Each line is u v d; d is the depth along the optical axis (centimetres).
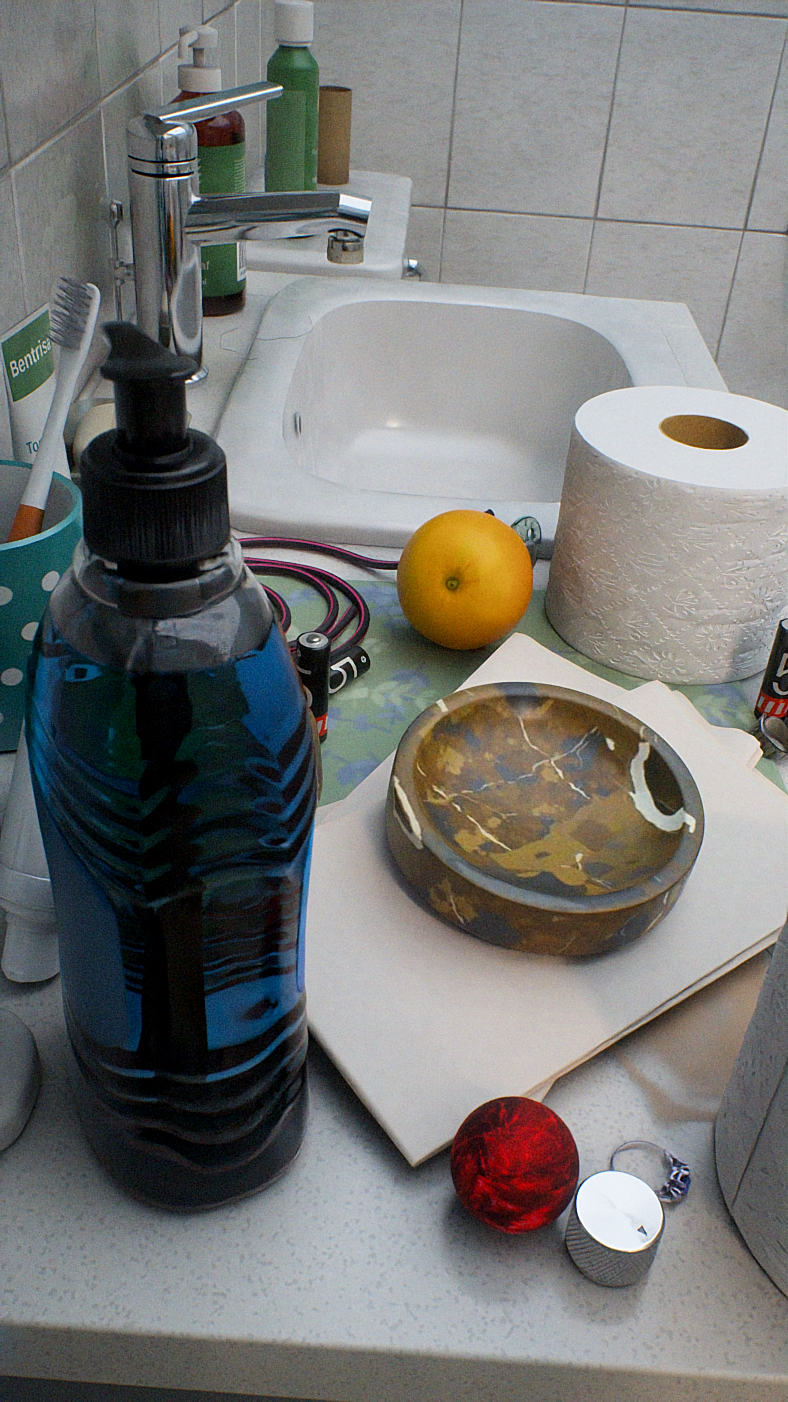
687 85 157.9
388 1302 33.0
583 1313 33.1
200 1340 32.1
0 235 64.8
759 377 179.2
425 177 165.6
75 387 81.2
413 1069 37.5
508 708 46.3
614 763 45.6
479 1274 33.8
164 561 26.1
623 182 164.9
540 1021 39.3
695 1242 35.0
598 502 55.4
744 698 57.4
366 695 55.7
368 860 43.6
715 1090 39.3
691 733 50.5
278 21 114.4
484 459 104.2
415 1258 34.1
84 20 77.0
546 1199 33.0
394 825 42.0
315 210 78.5
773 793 48.6
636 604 56.2
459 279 173.1
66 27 73.4
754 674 59.5
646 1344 32.5
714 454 54.9
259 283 105.4
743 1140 34.5
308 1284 33.3
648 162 163.3
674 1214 35.6
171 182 77.1
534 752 45.9
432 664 58.1
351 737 53.1
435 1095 37.0
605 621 57.6
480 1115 34.2
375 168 165.3
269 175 121.9
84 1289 32.8
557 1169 33.2
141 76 93.0
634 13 153.5
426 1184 35.9
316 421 97.3
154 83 97.4
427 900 41.3
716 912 43.4
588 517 56.3
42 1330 32.1
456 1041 38.5
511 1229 33.4
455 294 101.5
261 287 104.5
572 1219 33.7
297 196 78.6
